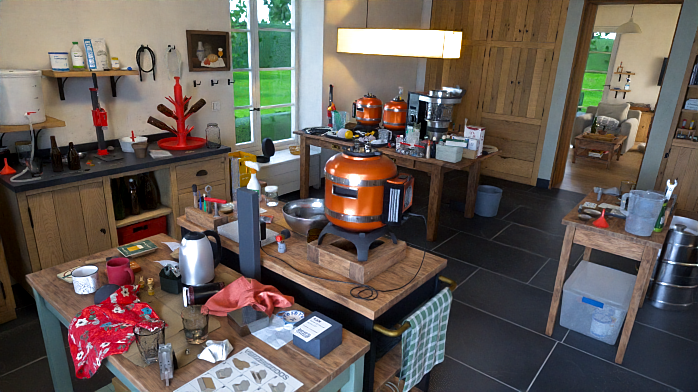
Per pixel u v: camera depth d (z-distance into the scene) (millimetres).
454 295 3318
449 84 6471
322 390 1385
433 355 1822
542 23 5525
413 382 1727
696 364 2686
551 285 3515
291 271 1803
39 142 3142
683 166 4964
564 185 6115
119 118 3526
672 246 3120
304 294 1804
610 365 2647
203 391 1258
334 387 1436
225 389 1268
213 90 4120
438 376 2503
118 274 1719
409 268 1866
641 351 2782
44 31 3014
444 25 6317
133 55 3498
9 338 2665
